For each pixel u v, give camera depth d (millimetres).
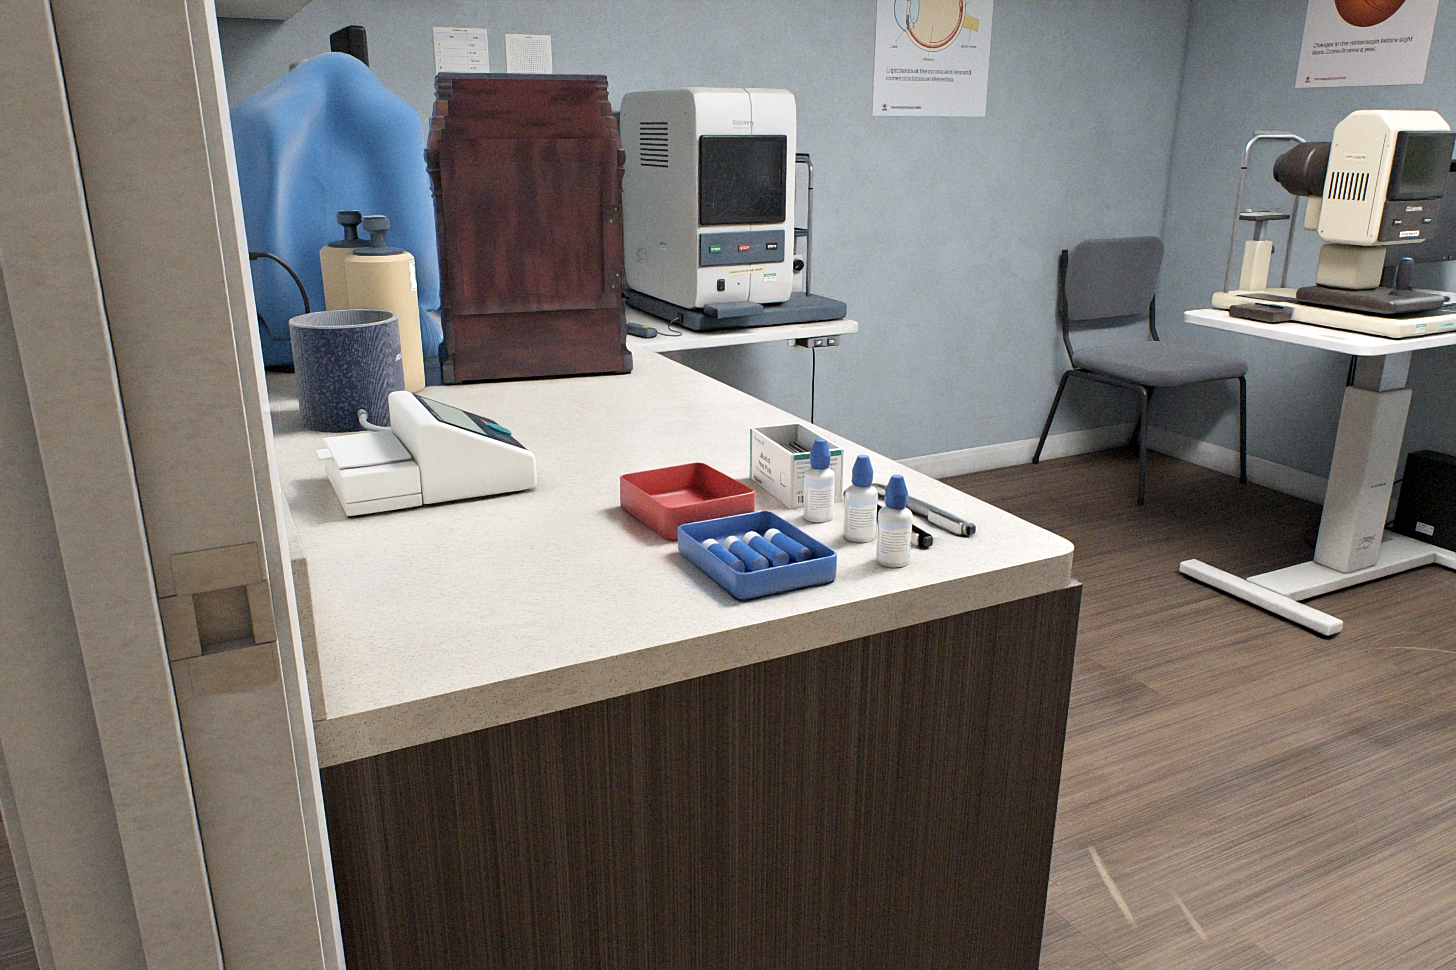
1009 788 898
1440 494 3149
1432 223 2492
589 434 1175
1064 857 1886
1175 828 1964
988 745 871
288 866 555
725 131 2593
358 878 648
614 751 706
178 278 457
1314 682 2480
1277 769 2144
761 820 782
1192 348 3904
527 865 701
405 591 779
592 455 1100
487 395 1344
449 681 653
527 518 923
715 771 750
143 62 430
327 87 1468
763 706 753
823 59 3251
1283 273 2905
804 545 832
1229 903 1775
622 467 1061
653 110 2752
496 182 1332
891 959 891
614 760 708
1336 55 3390
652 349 2609
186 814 511
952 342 3780
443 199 1318
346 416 1176
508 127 1317
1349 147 2453
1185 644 2661
